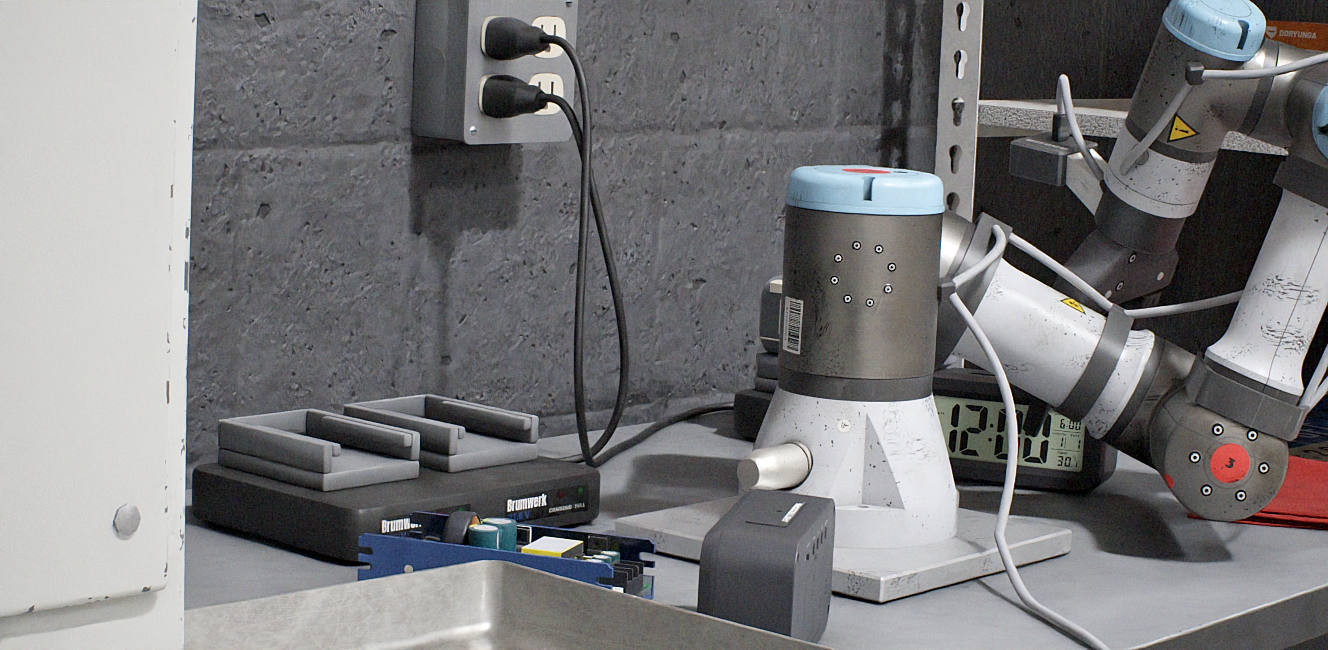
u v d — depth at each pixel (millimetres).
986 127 2229
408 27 1835
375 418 1627
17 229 769
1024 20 2384
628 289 2034
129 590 816
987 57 2348
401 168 1846
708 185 2089
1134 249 1706
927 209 1528
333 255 1809
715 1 2069
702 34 2063
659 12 2023
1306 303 1557
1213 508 1567
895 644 1371
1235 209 2708
